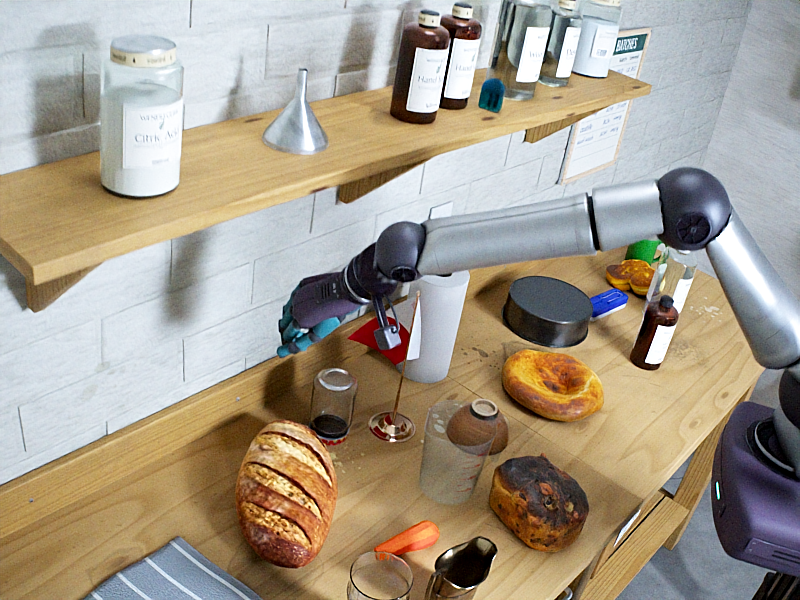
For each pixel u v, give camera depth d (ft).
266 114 4.122
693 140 9.269
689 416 5.754
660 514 8.145
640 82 5.805
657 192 3.097
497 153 6.074
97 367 4.094
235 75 3.913
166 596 3.875
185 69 3.674
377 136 4.077
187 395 4.717
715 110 9.415
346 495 4.667
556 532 4.384
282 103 4.237
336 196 4.916
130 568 3.972
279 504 4.191
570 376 5.767
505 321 6.421
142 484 4.485
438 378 5.670
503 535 4.574
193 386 4.722
